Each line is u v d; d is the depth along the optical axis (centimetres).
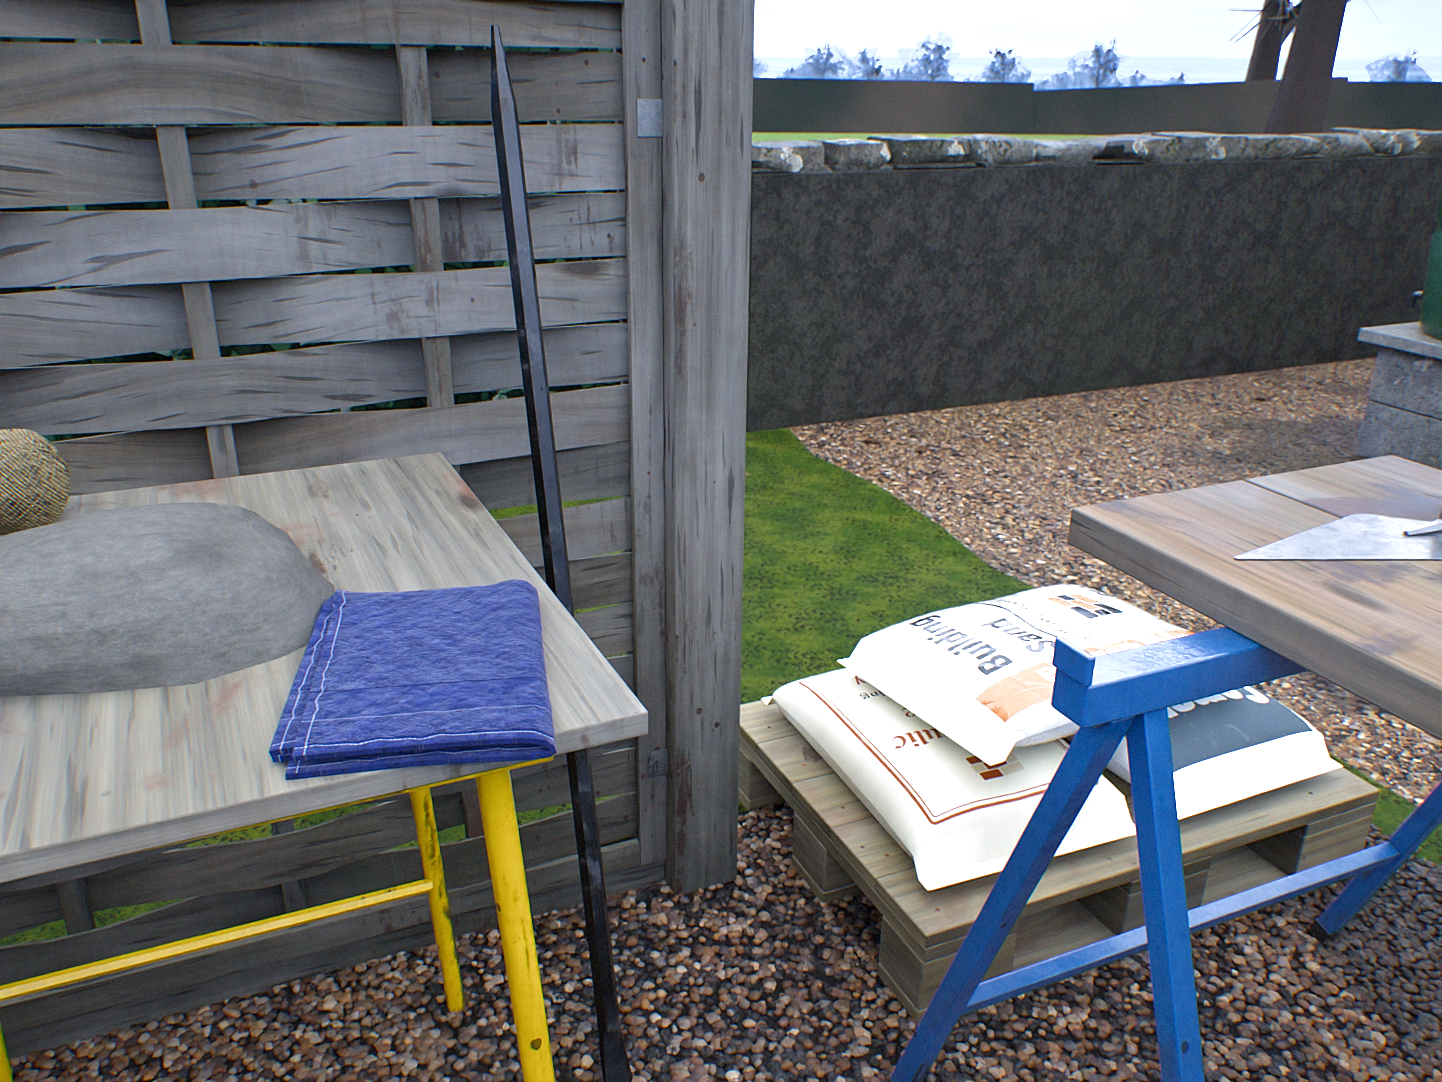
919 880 148.7
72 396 119.3
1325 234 464.6
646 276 137.6
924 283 396.5
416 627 82.5
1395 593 95.2
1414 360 351.0
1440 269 340.6
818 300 382.2
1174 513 112.0
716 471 147.6
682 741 160.8
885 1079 139.9
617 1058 138.5
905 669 171.5
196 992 148.4
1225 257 447.4
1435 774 203.0
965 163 390.4
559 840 162.9
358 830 149.8
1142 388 449.1
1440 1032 147.6
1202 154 428.3
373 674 76.1
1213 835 162.2
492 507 143.7
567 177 131.0
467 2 119.6
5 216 111.8
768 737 184.7
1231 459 367.6
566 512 145.6
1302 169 447.3
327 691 74.0
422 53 119.8
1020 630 173.3
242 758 69.7
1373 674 85.3
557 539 127.8
